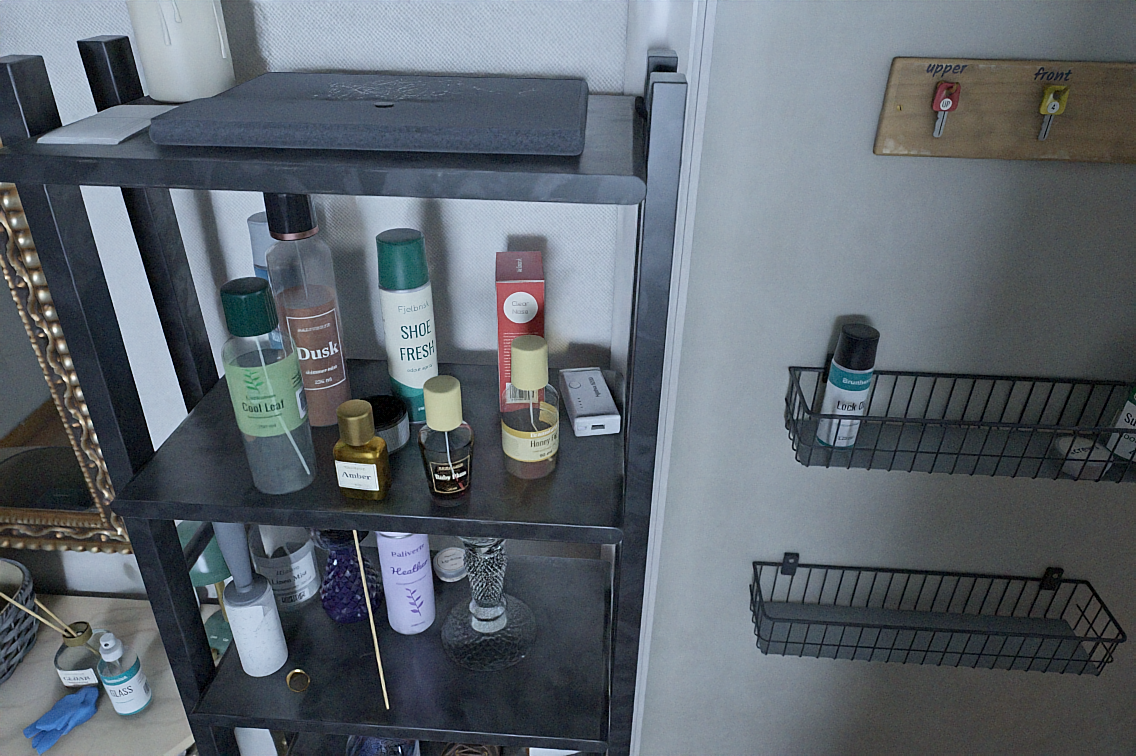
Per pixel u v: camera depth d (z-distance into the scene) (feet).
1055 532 3.365
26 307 2.770
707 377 3.077
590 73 2.320
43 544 3.362
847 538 3.459
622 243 2.549
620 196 1.532
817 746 4.233
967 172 2.602
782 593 3.658
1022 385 3.004
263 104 1.759
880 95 2.495
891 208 2.681
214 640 3.326
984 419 3.094
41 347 2.857
